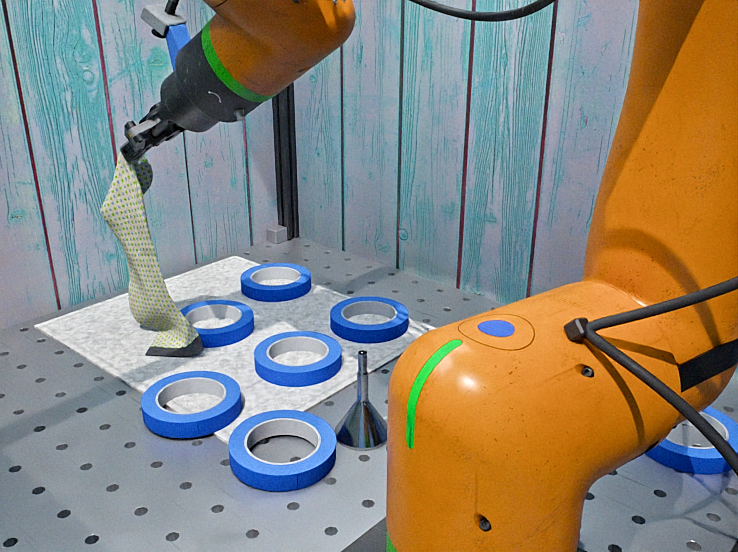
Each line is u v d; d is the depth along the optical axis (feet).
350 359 3.249
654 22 1.583
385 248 4.274
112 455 2.631
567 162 3.346
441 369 1.445
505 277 3.765
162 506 2.384
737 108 1.552
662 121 1.609
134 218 3.166
